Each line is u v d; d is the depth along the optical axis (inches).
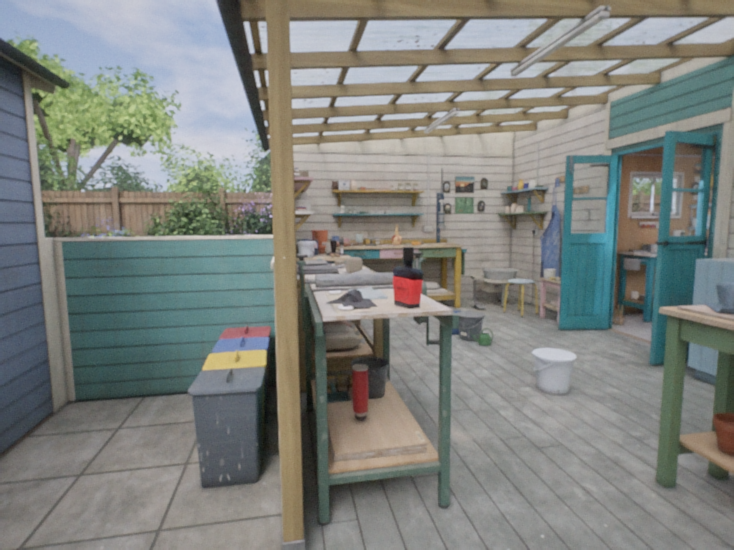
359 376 77.40
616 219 178.26
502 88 143.15
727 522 65.13
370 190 230.62
